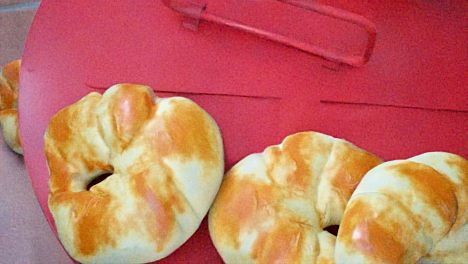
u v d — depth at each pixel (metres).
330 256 0.699
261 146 0.772
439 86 0.790
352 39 0.805
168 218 0.695
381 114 0.783
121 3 0.816
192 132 0.706
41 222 1.224
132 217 0.694
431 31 0.810
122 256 0.702
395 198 0.676
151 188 0.694
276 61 0.797
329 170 0.719
